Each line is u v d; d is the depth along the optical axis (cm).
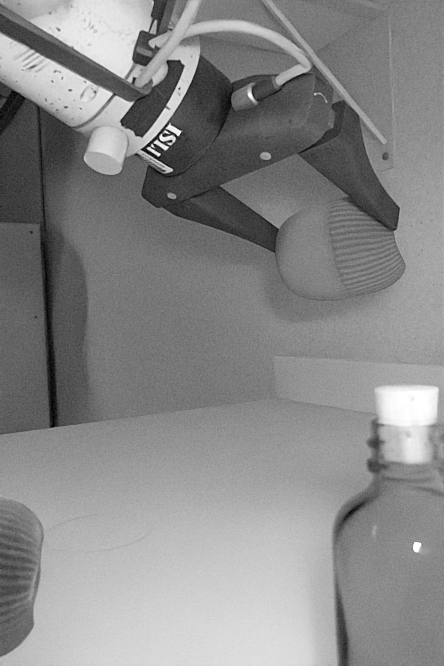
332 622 23.7
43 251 204.5
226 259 102.4
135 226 135.5
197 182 35.3
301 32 73.9
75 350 179.4
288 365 83.1
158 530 34.8
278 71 87.3
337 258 38.9
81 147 165.1
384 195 36.8
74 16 25.4
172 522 36.1
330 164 32.3
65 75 26.7
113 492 42.8
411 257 67.9
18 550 20.6
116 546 32.6
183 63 28.6
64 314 187.4
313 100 29.6
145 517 37.2
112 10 26.2
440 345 65.1
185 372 117.8
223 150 31.8
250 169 33.0
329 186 79.1
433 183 64.8
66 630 24.0
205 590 27.0
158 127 29.3
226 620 24.2
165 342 125.0
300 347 86.1
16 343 191.3
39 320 194.9
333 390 75.3
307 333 84.6
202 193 39.6
